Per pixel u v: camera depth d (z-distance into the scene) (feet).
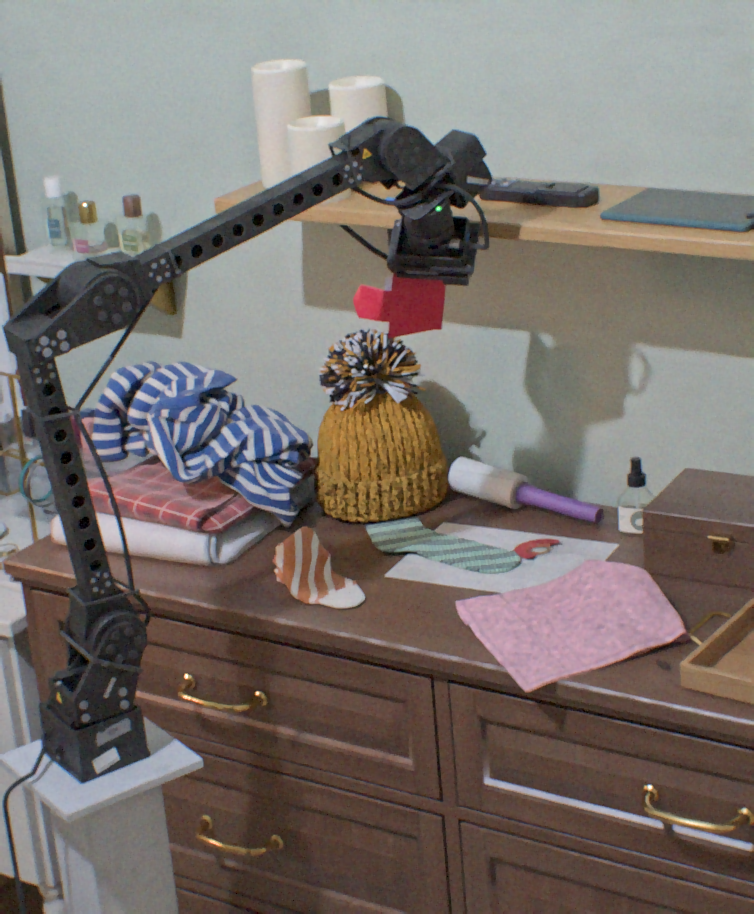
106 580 7.301
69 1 9.599
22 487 9.275
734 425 8.458
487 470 8.882
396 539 8.628
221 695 8.414
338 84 8.726
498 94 8.507
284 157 8.662
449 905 8.136
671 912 7.539
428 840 8.056
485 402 9.113
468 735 7.742
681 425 8.598
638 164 8.267
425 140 7.449
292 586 8.203
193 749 8.653
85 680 7.279
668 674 7.318
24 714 9.291
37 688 9.053
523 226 7.862
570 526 8.644
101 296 6.888
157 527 8.655
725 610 7.771
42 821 9.502
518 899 7.914
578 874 7.690
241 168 9.394
